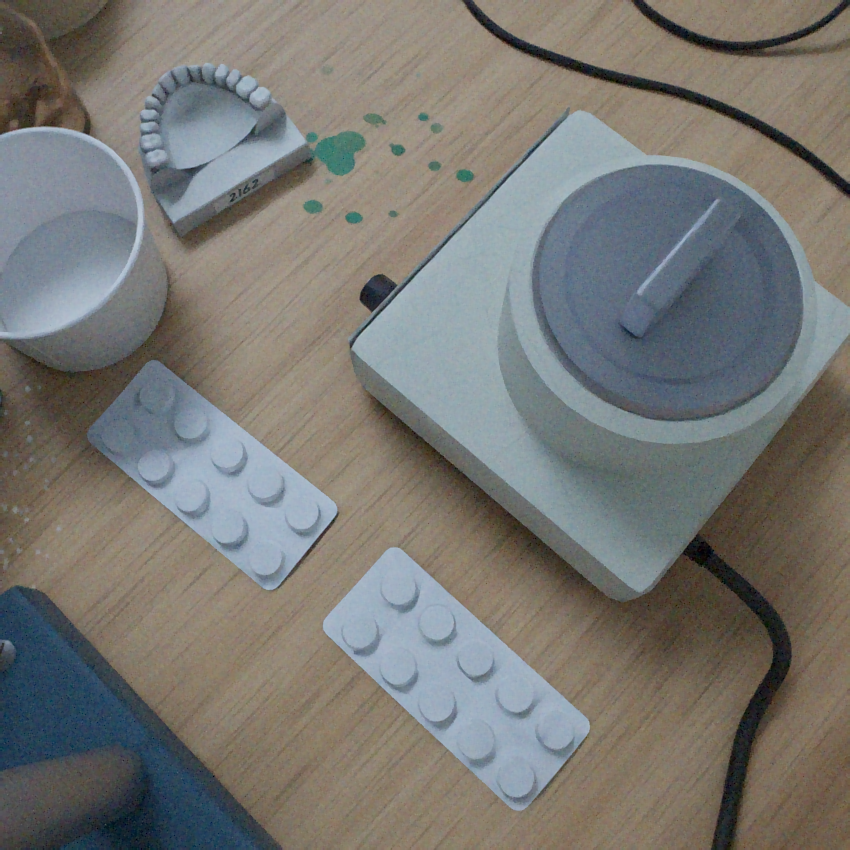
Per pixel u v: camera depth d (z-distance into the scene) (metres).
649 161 0.302
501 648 0.356
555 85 0.422
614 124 0.417
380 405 0.383
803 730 0.347
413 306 0.346
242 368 0.388
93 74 0.427
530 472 0.329
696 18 0.432
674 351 0.282
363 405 0.383
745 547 0.366
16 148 0.356
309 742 0.348
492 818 0.340
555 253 0.288
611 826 0.339
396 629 0.358
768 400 0.281
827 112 0.417
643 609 0.360
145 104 0.387
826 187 0.407
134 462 0.377
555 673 0.354
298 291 0.397
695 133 0.415
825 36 0.428
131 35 0.433
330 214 0.406
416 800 0.342
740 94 0.420
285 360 0.389
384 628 0.358
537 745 0.345
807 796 0.340
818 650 0.355
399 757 0.346
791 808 0.339
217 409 0.383
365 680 0.354
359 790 0.344
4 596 0.337
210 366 0.389
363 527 0.370
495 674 0.353
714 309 0.285
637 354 0.282
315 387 0.385
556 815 0.340
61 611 0.362
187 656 0.357
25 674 0.329
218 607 0.362
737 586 0.334
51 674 0.329
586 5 0.434
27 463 0.378
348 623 0.355
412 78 0.424
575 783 0.343
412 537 0.368
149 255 0.360
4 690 0.327
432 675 0.353
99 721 0.324
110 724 0.324
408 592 0.358
